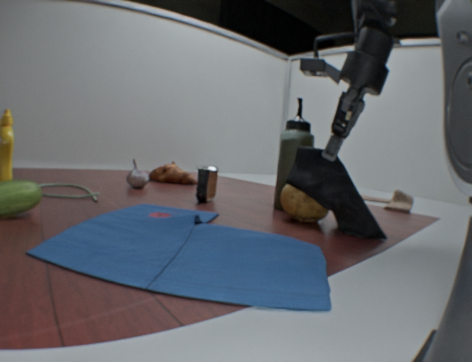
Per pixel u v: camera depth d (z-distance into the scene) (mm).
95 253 231
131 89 1130
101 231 297
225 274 228
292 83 1688
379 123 1268
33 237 240
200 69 1326
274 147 1707
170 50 1210
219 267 241
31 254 197
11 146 445
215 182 614
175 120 1287
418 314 165
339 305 188
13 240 217
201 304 179
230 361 123
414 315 164
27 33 778
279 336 149
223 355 128
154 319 152
